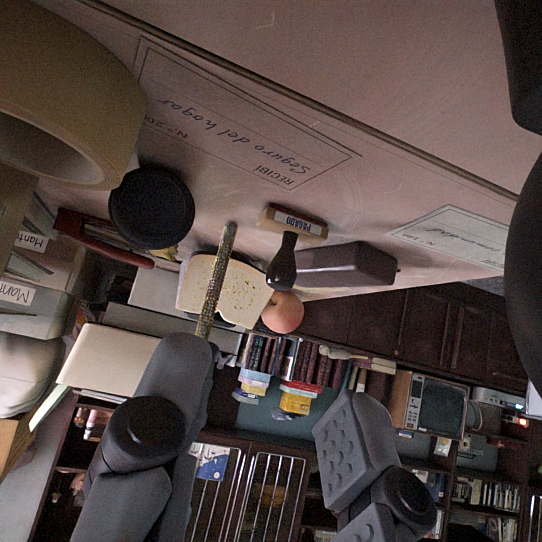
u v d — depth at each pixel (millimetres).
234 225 414
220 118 230
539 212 73
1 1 173
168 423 67
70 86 182
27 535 2292
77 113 185
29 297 723
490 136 193
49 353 853
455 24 140
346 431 93
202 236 505
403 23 144
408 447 3217
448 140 203
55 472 2227
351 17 147
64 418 2420
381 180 259
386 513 75
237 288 554
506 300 83
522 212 79
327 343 2563
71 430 2408
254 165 278
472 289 3090
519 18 96
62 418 2417
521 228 77
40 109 174
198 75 197
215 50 179
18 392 741
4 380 736
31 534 2070
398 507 77
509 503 3182
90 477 69
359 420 92
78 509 2365
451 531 3242
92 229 540
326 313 2599
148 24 178
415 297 2855
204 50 186
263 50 172
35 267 598
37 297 728
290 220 341
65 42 181
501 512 3206
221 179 317
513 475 3329
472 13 134
